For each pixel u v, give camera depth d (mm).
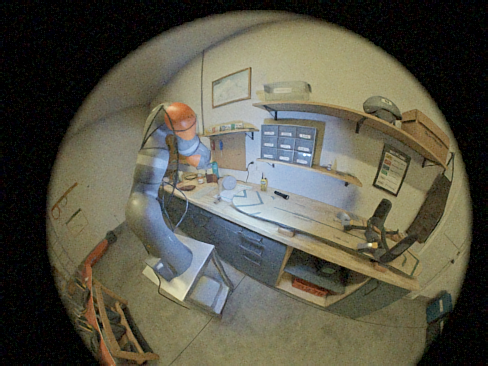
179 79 684
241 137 958
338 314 912
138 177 291
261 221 739
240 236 895
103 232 1321
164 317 821
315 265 936
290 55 300
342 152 653
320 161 783
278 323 925
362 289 545
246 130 762
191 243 716
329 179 823
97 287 374
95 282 379
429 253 398
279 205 785
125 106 664
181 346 624
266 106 568
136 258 1340
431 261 376
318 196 954
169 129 291
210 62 473
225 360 603
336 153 683
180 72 591
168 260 478
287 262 971
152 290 1030
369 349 451
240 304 1082
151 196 375
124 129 1043
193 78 658
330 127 593
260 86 592
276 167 1005
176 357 506
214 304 912
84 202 726
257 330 872
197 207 1018
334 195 869
